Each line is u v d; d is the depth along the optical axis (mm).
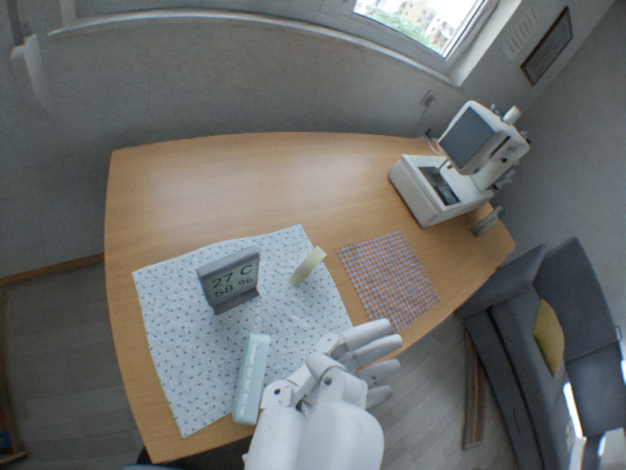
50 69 244
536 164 1342
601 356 738
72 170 474
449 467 799
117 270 282
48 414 422
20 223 456
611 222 848
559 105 1027
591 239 1012
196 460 598
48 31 182
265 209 428
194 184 405
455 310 1389
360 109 811
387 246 477
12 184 353
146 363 237
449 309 446
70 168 465
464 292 489
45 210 500
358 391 74
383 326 132
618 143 692
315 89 663
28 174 377
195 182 408
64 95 311
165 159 412
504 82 909
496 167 548
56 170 437
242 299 324
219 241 366
